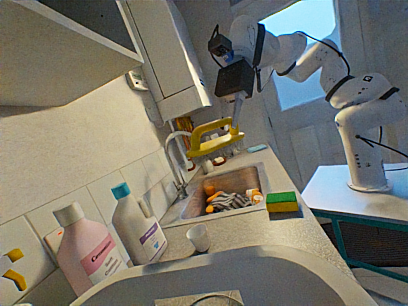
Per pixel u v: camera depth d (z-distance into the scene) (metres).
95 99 0.667
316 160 1.611
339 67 0.654
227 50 0.402
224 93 0.436
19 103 0.421
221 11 1.376
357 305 0.117
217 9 1.378
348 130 0.598
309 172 1.652
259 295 0.182
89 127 0.605
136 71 1.012
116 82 0.814
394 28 1.200
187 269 0.198
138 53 0.428
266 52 0.476
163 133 1.103
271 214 0.555
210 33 1.432
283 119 1.579
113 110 0.741
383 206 0.542
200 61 1.504
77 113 0.578
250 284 0.183
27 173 0.413
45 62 0.309
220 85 0.439
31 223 0.387
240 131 1.588
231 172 1.112
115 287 0.218
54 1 0.434
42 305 0.370
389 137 1.422
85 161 0.554
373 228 1.368
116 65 0.402
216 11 1.383
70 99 0.498
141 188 0.750
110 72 0.425
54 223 0.424
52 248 0.401
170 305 0.378
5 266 0.276
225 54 0.421
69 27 0.256
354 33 1.323
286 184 0.705
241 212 0.620
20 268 0.356
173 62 1.025
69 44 0.286
